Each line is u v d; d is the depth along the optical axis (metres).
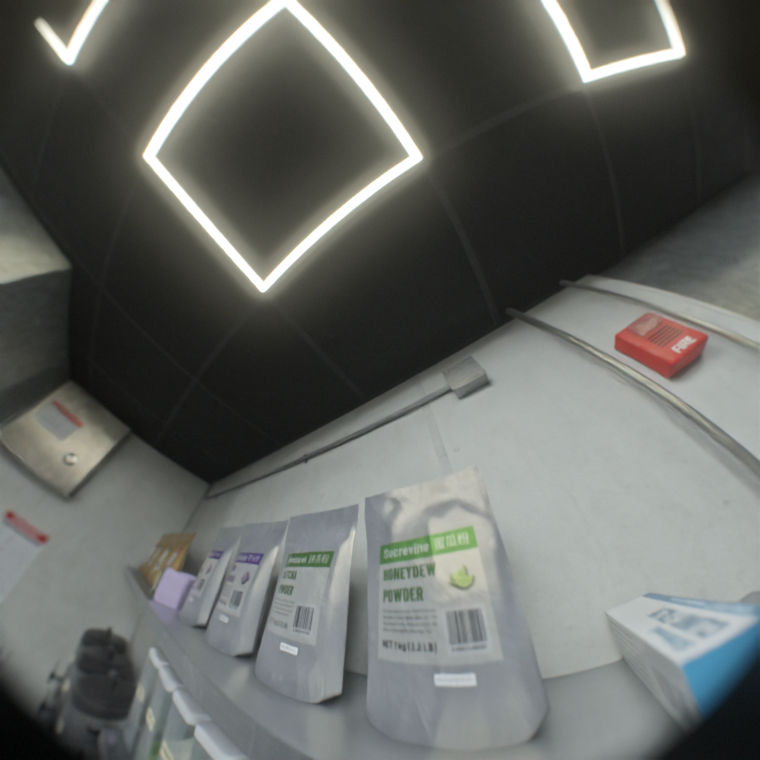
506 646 0.089
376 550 0.238
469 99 0.282
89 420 0.760
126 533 0.747
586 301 0.449
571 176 0.352
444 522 0.216
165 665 0.150
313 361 0.728
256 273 0.545
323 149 0.369
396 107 0.309
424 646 0.114
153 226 0.428
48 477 0.461
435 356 0.714
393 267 0.546
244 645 0.190
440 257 0.526
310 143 0.359
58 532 0.436
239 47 0.184
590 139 0.277
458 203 0.440
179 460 1.218
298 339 0.677
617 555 0.139
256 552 0.349
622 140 0.247
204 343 0.678
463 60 0.222
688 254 0.262
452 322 0.639
